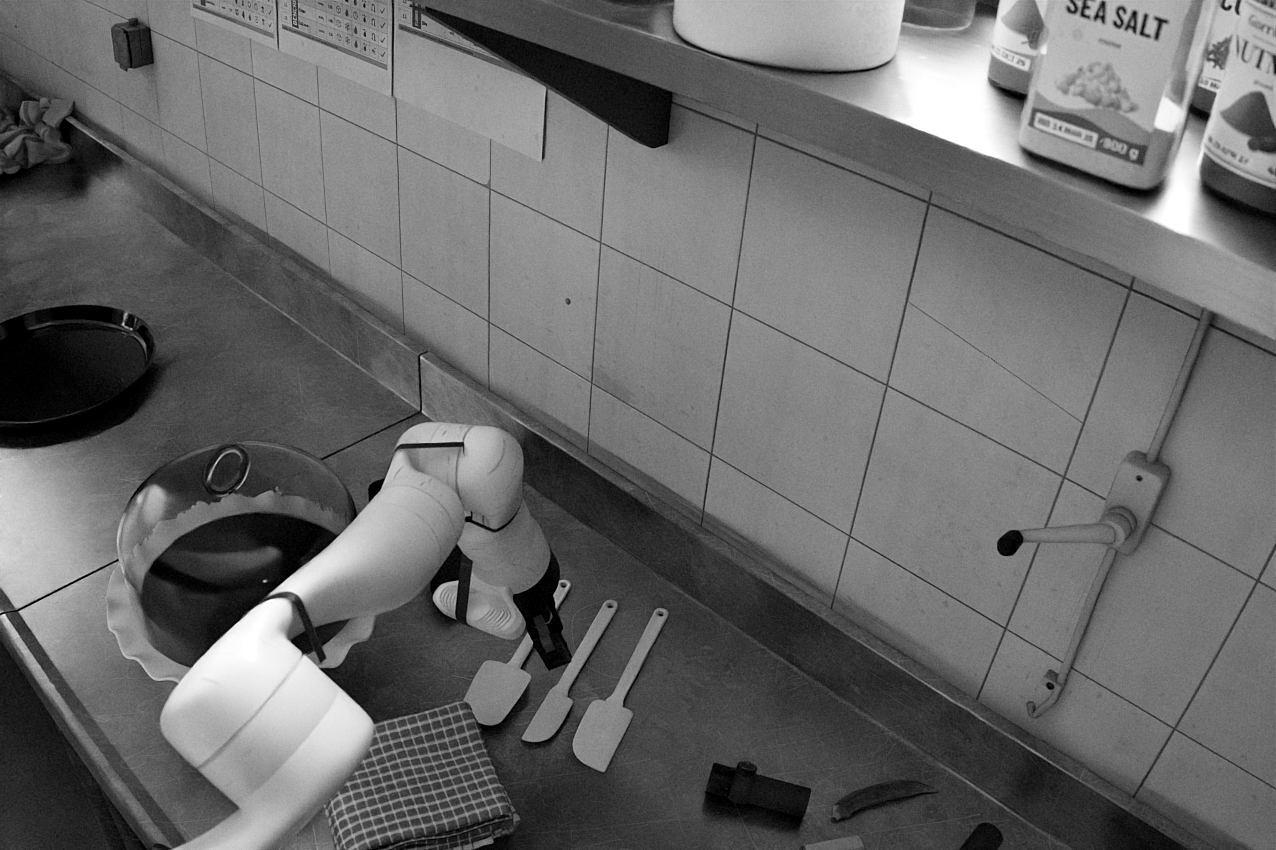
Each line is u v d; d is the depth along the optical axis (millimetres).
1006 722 1113
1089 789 1048
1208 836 1010
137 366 1696
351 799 1015
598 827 1092
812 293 1113
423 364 1605
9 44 2542
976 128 592
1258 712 925
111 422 1574
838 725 1225
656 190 1207
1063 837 1096
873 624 1233
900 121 588
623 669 1273
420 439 870
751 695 1254
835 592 1257
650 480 1410
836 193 1045
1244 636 911
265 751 576
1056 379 957
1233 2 626
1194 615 941
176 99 1950
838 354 1121
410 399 1670
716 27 649
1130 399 912
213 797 1073
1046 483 1004
